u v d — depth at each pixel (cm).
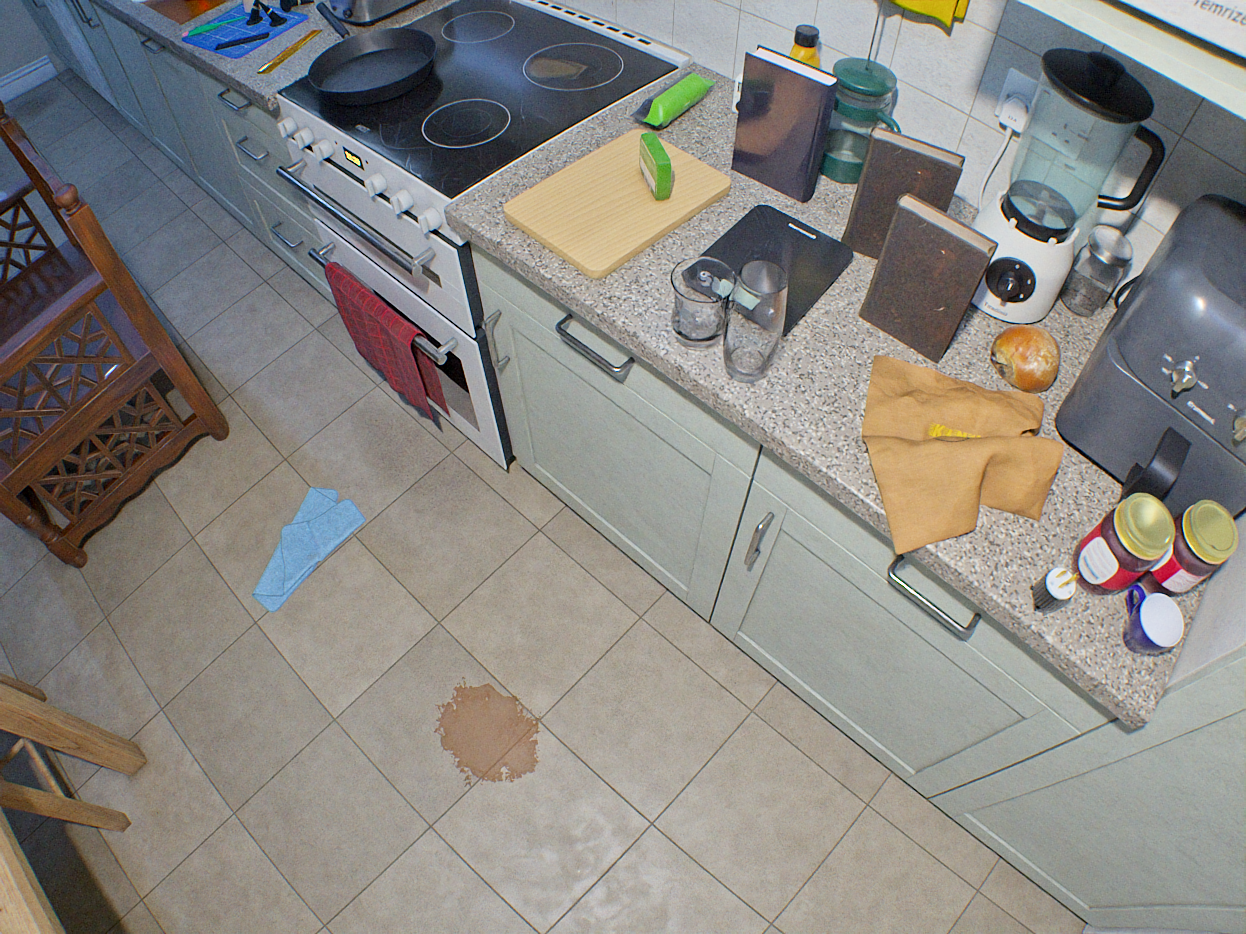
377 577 177.4
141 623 169.1
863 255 106.9
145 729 155.2
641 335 98.3
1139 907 106.3
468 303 134.7
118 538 181.1
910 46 102.1
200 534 182.4
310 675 164.4
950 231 81.7
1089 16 51.0
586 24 141.8
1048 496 86.3
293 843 144.5
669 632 171.2
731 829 148.6
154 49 182.2
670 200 109.7
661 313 100.3
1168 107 79.2
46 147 285.4
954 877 141.3
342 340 215.4
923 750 129.6
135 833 142.1
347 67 135.7
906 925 136.6
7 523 182.5
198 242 240.9
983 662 96.3
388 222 132.6
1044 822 113.4
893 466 84.1
